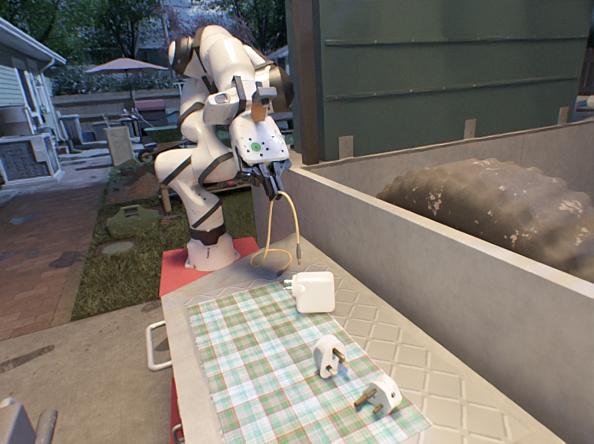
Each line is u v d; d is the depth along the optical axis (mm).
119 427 1429
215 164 1072
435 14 1124
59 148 9462
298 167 1076
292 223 1133
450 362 514
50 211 4432
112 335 1995
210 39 959
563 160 1572
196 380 516
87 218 4061
